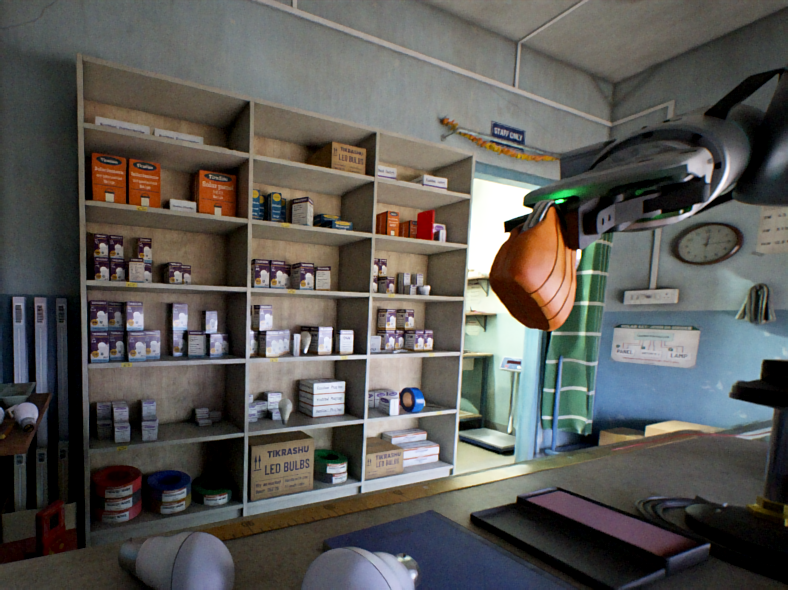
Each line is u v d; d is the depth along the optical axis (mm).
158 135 1370
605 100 2624
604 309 2716
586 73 2524
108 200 1356
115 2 1447
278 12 1692
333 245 1865
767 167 336
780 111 325
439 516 355
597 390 2760
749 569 295
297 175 1604
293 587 271
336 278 1903
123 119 1477
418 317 2127
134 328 1417
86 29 1418
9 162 1362
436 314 2070
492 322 3471
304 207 1576
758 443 613
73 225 1456
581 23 2116
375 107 1925
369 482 1785
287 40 1719
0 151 1349
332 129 1621
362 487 1769
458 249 1934
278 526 348
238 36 1634
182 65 1557
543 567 296
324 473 1750
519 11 2039
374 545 309
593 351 2455
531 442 2659
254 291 1487
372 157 1665
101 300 1366
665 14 2048
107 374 1532
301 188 1761
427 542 314
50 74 1387
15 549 1013
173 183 1568
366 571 205
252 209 1584
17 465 1326
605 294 2535
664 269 2430
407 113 2003
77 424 1519
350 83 1859
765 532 315
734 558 303
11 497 1397
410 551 301
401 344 1998
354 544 310
